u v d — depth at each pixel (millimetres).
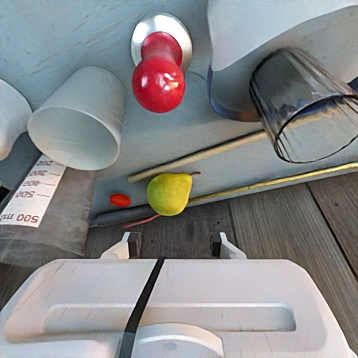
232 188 379
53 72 207
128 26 179
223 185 370
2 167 315
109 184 357
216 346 97
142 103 142
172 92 135
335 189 359
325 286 282
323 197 358
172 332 93
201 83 221
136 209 398
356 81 205
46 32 180
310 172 326
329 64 209
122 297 124
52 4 165
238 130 273
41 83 215
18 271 507
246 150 302
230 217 401
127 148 292
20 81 213
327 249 307
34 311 114
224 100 237
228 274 142
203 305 122
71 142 280
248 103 241
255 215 379
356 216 322
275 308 122
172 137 278
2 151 198
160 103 138
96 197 388
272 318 116
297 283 136
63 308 120
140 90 134
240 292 129
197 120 258
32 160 305
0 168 317
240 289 131
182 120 257
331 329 109
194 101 237
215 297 126
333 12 175
